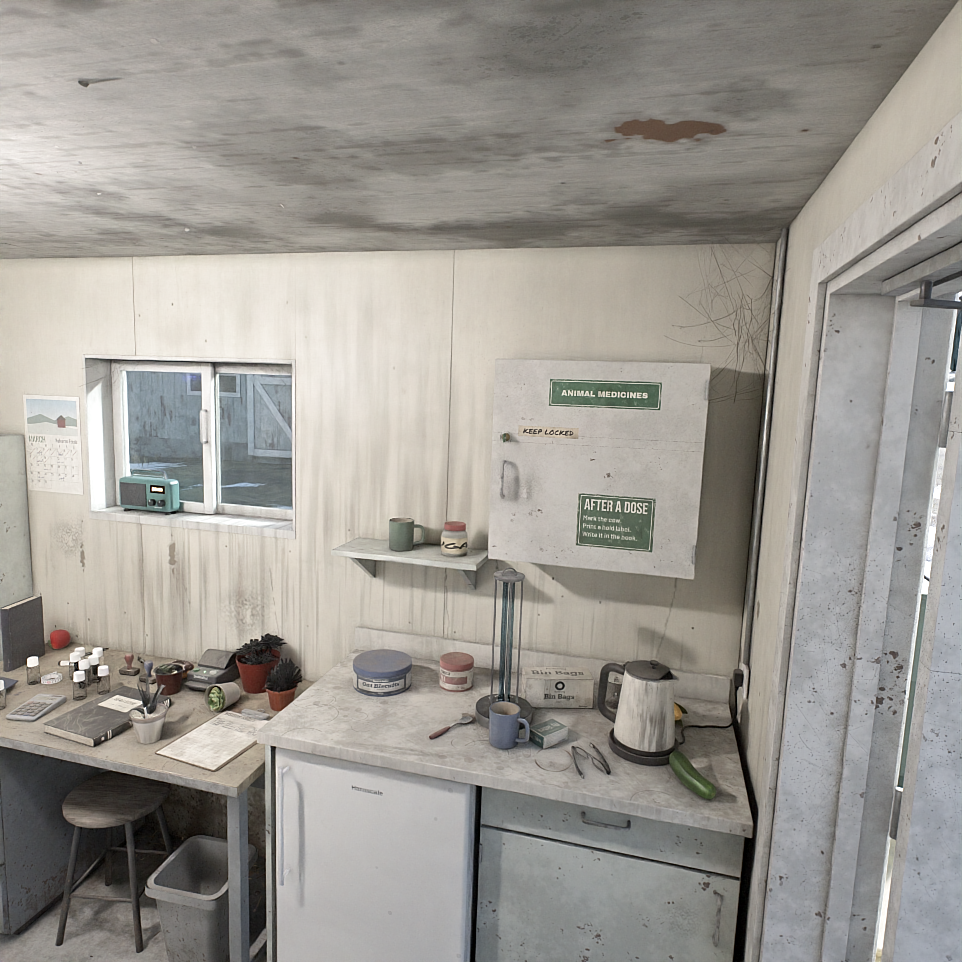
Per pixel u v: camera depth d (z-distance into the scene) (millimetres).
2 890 2136
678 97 980
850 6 739
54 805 2303
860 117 1030
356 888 1819
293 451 2373
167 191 1570
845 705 1298
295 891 1874
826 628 1290
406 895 1780
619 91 967
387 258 2199
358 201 1602
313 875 1851
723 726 1903
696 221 1686
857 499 1249
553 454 1899
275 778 1889
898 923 1263
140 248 2290
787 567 1338
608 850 1685
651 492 1840
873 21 767
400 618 2343
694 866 1617
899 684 1268
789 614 1327
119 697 2226
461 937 1752
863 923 1338
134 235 2082
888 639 1264
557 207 1598
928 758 1215
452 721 1898
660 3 745
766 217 1626
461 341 2167
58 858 2334
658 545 1852
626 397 1827
